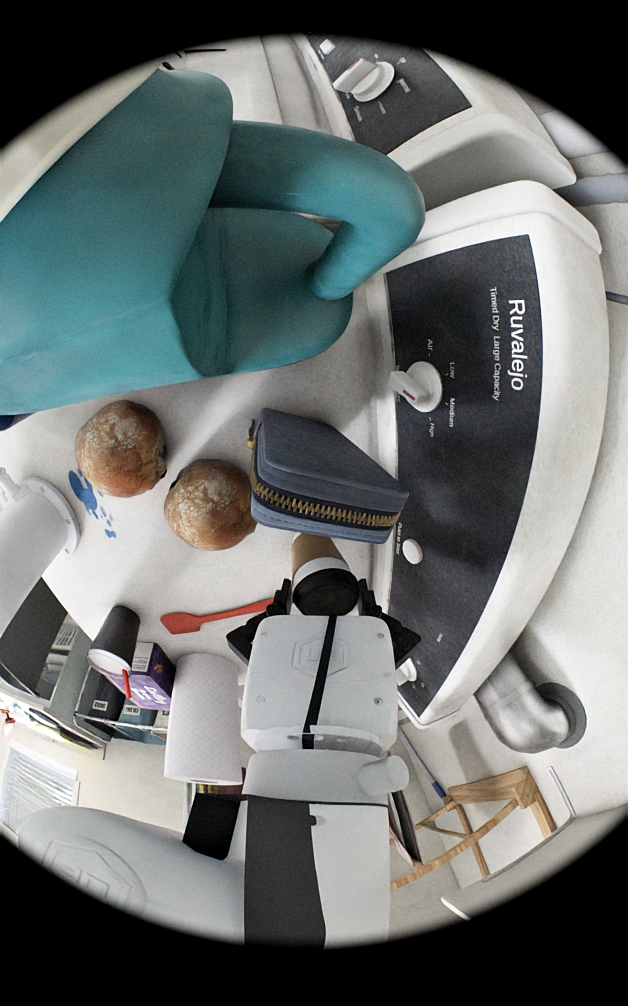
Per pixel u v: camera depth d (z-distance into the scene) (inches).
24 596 6.80
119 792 24.74
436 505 8.86
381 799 2.59
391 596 13.60
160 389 9.17
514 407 5.11
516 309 3.98
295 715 4.50
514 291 3.80
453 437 7.32
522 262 3.20
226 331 3.98
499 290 4.12
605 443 7.00
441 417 7.52
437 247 4.95
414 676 12.62
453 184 3.88
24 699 24.55
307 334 5.01
